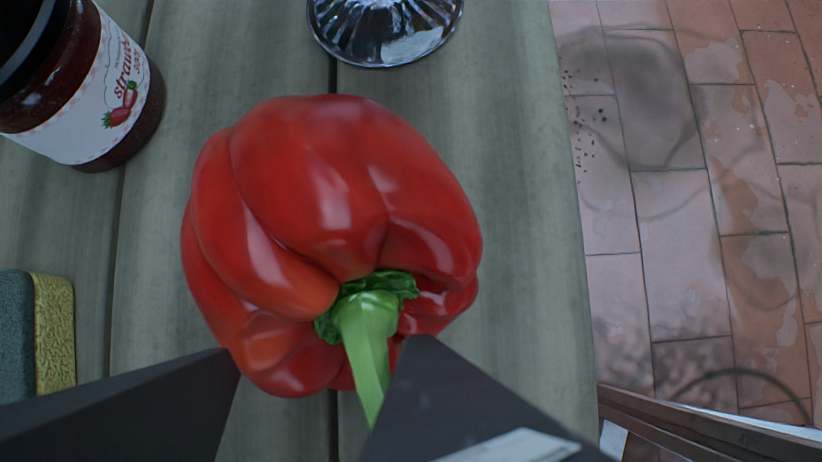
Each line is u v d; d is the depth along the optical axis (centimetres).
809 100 78.9
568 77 84.0
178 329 18.7
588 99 82.7
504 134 19.2
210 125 20.6
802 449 22.6
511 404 5.6
